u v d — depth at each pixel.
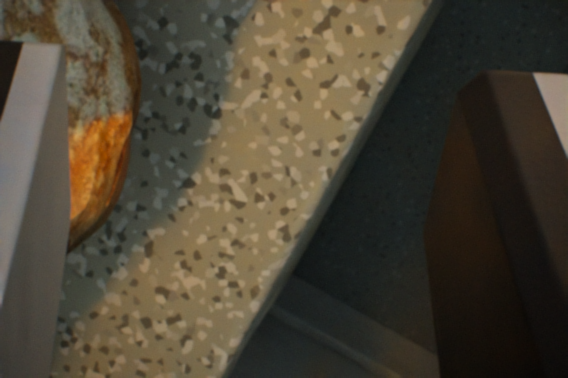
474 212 0.090
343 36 0.268
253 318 0.295
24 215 0.077
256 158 0.281
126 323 0.300
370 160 1.208
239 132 0.280
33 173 0.081
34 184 0.082
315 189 0.280
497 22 1.145
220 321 0.294
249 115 0.278
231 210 0.286
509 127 0.090
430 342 1.246
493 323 0.083
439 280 0.101
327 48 0.270
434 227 0.104
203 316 0.295
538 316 0.075
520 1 1.135
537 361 0.072
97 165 0.238
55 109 0.092
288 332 1.160
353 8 0.266
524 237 0.081
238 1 0.272
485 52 1.155
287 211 0.282
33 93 0.088
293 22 0.270
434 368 1.215
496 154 0.089
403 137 1.195
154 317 0.298
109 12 0.251
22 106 0.086
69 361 0.306
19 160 0.081
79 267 0.299
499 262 0.082
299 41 0.271
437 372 1.210
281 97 0.275
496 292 0.083
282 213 0.283
